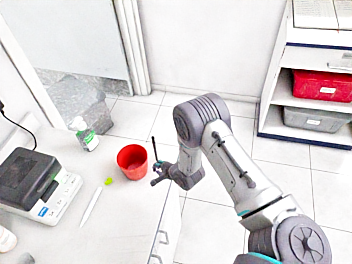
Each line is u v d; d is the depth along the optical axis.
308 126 2.054
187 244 1.720
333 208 1.832
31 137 1.130
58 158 1.064
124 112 2.441
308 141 2.128
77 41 2.206
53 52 2.358
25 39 2.321
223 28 1.992
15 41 0.993
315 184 1.941
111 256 0.835
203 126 0.464
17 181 0.850
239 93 2.414
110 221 0.901
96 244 0.859
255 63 2.150
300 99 1.875
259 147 2.151
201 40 2.104
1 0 2.087
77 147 1.093
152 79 2.523
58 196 0.916
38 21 2.150
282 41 1.636
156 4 1.972
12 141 1.039
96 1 1.905
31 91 1.108
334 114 1.921
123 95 2.577
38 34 2.248
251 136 2.221
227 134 0.458
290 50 1.533
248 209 0.401
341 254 1.660
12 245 0.855
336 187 1.922
